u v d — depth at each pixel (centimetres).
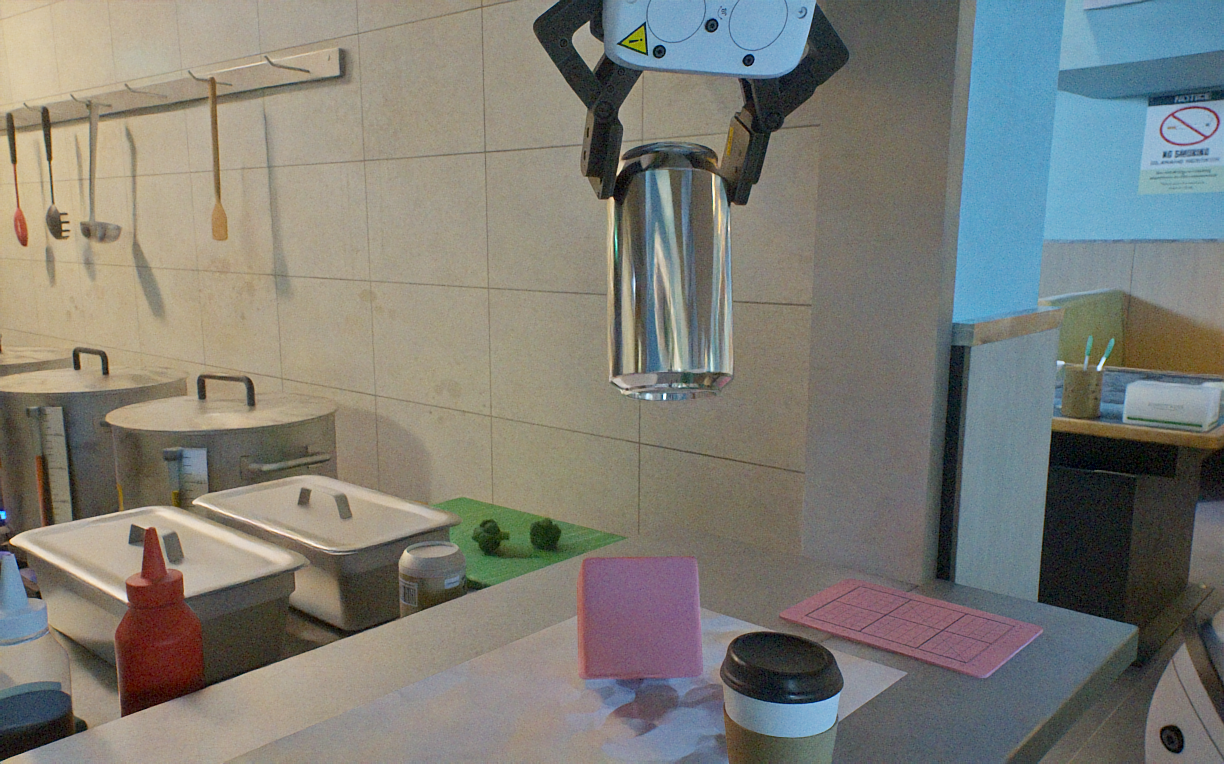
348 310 178.8
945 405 95.6
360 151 170.0
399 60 160.0
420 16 155.2
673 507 134.4
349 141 171.7
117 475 154.6
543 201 143.0
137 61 217.8
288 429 151.7
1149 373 371.1
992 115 96.0
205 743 67.7
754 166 52.1
